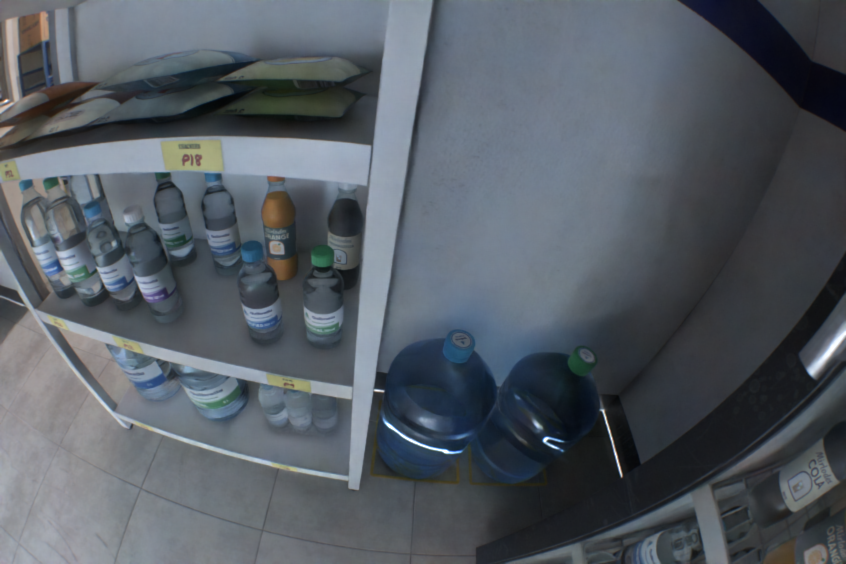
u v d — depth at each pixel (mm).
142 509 663
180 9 370
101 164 256
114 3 330
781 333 426
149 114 260
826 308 97
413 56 196
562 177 576
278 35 422
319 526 751
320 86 270
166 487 733
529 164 569
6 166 241
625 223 618
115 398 892
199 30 403
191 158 256
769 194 461
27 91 1296
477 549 642
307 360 502
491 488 881
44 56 1113
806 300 357
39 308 468
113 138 264
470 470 921
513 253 705
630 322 809
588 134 510
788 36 205
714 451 184
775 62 267
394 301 830
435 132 551
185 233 591
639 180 548
